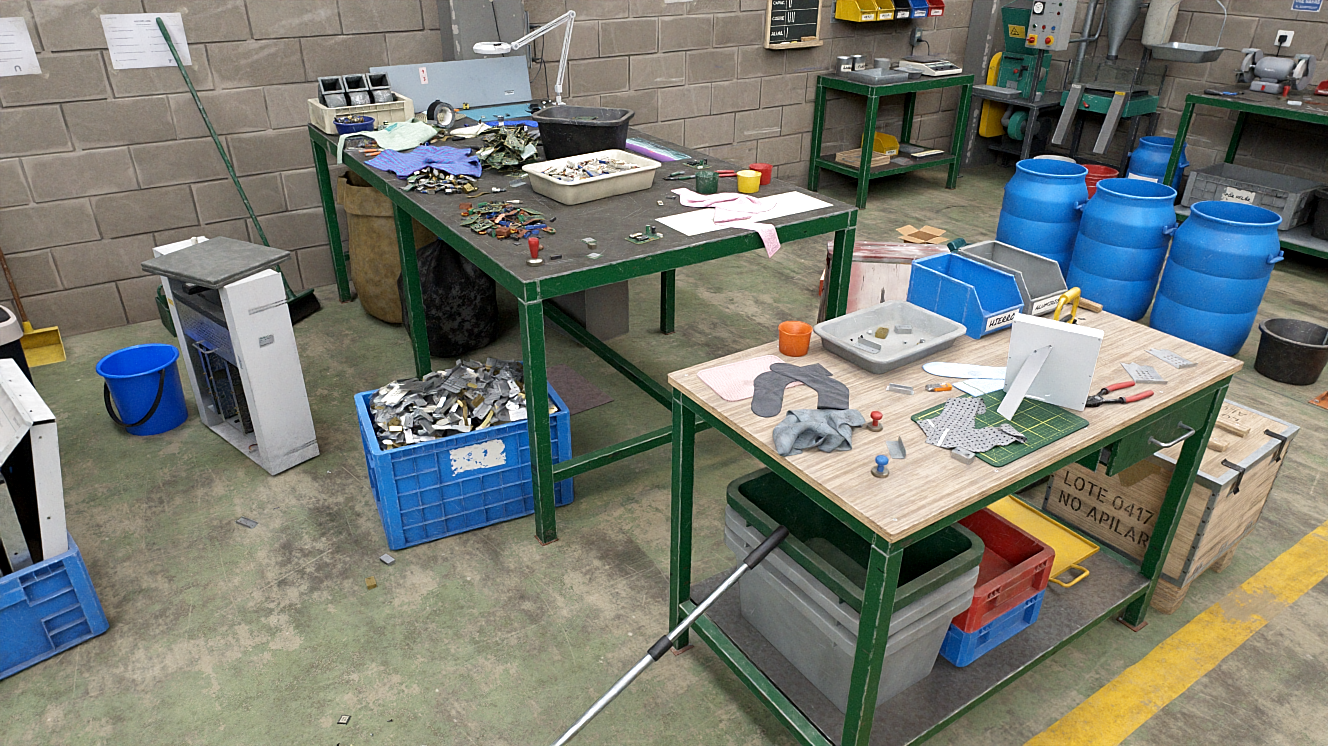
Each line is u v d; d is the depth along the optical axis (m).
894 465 1.611
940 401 1.827
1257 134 5.351
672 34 5.065
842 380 1.907
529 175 2.957
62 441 3.171
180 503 2.843
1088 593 2.244
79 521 2.755
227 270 2.687
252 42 3.893
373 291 3.955
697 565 2.589
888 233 5.344
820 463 1.615
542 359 2.384
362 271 3.952
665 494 2.907
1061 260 4.414
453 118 3.854
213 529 2.724
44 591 2.192
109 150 3.755
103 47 3.600
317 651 2.276
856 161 5.812
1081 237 4.162
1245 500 2.413
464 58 4.239
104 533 2.702
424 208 2.806
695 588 2.250
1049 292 2.264
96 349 3.842
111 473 2.992
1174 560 2.351
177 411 3.252
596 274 2.371
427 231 3.928
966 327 2.113
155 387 3.143
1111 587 2.265
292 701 2.130
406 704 2.125
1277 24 5.117
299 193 4.263
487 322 3.768
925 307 2.210
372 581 2.497
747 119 5.622
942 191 6.181
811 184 6.102
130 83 3.702
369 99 3.821
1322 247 4.633
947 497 1.523
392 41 4.222
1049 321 1.657
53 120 3.606
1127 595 2.239
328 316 4.177
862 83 5.486
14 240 3.697
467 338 3.729
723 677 2.208
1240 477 2.251
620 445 2.715
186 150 3.919
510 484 2.711
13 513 2.101
